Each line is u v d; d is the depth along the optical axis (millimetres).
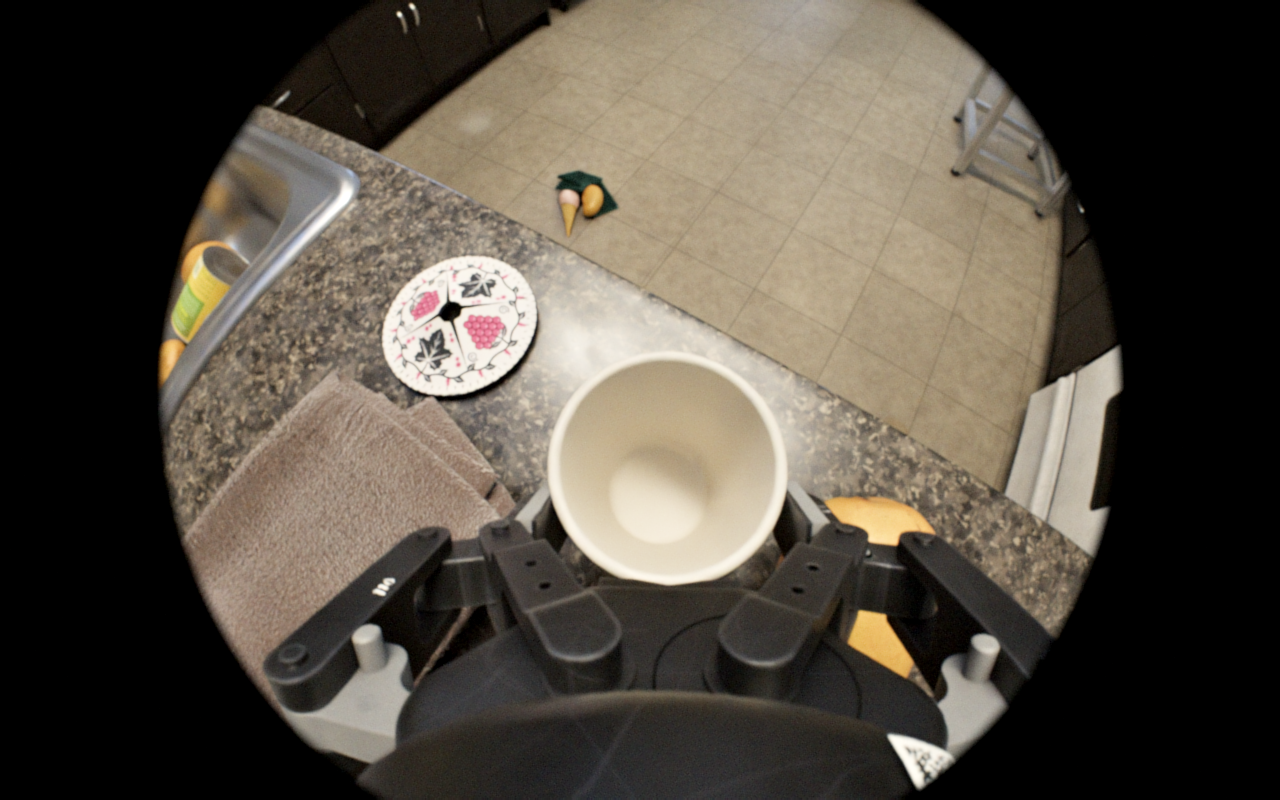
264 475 189
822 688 58
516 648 68
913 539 98
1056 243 1424
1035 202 1499
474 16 1516
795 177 1509
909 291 1334
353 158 319
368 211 297
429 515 189
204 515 173
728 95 1682
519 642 70
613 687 59
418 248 283
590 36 1862
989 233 1428
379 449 199
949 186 1508
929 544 95
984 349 1259
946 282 1347
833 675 60
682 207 1458
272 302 271
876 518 164
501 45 1803
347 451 200
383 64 1335
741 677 55
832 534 104
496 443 235
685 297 1330
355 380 249
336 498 193
